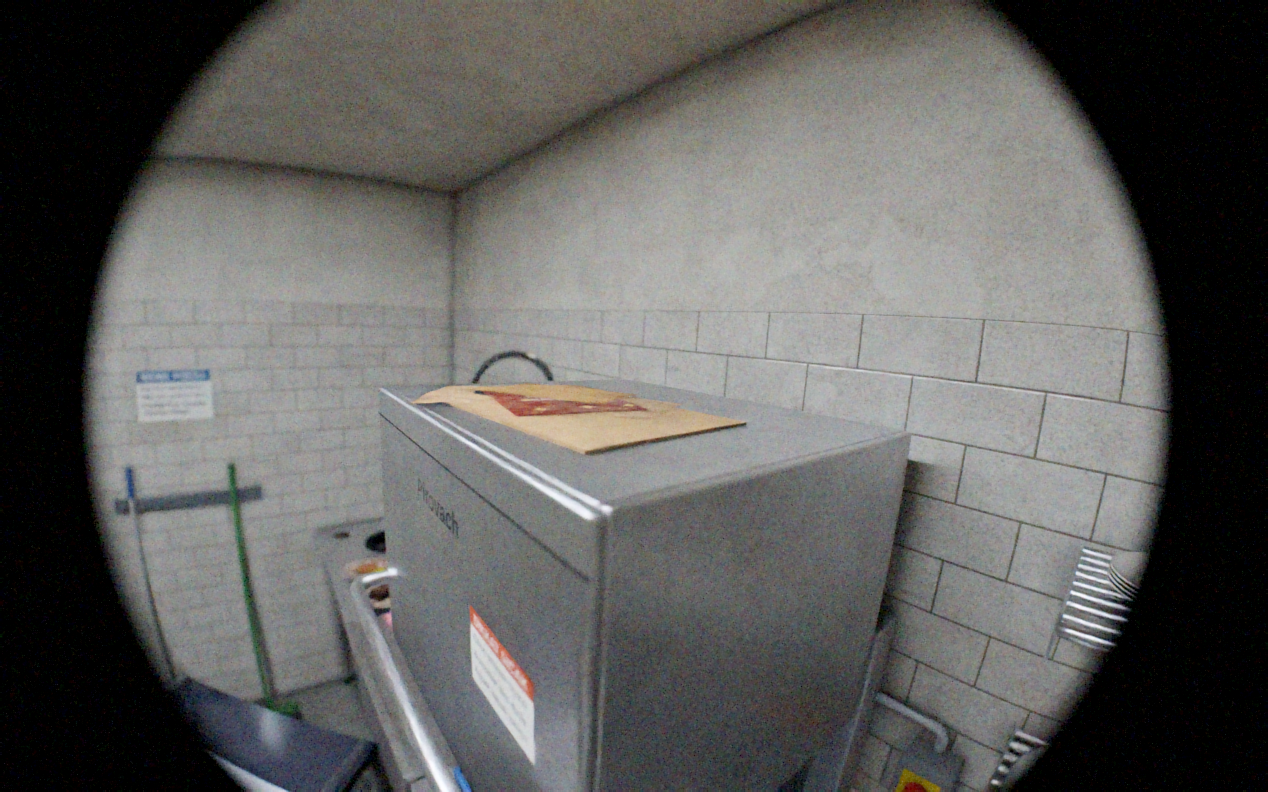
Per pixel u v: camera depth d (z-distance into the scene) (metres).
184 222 1.673
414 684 1.313
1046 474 0.622
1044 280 0.610
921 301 0.752
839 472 0.547
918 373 0.764
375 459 2.341
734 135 1.022
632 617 0.362
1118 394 0.543
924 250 0.741
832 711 0.691
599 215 1.426
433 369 2.458
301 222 1.965
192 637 1.875
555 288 1.649
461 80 1.192
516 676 0.436
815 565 0.548
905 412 0.784
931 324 0.742
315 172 1.961
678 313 1.191
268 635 2.106
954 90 0.672
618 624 0.353
